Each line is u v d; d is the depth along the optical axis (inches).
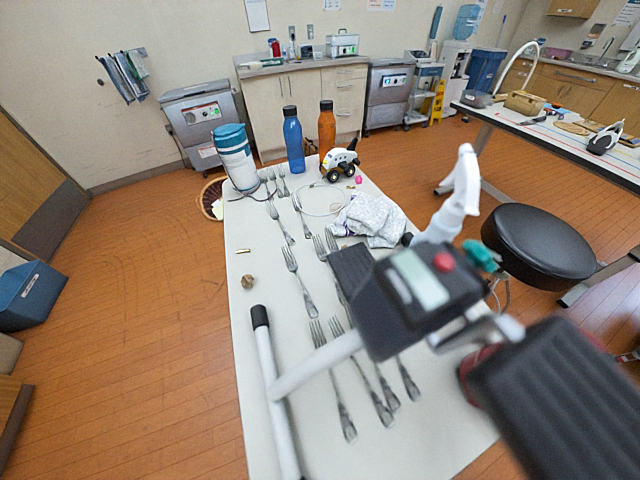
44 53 51.16
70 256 60.64
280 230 21.48
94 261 58.49
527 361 3.44
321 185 26.49
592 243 52.31
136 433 31.23
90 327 44.23
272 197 25.27
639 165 27.47
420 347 13.38
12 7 41.99
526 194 68.66
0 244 46.59
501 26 102.65
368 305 6.75
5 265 46.92
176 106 63.28
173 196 79.22
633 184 24.33
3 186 50.16
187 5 58.81
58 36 50.33
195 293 49.53
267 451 10.28
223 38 68.86
